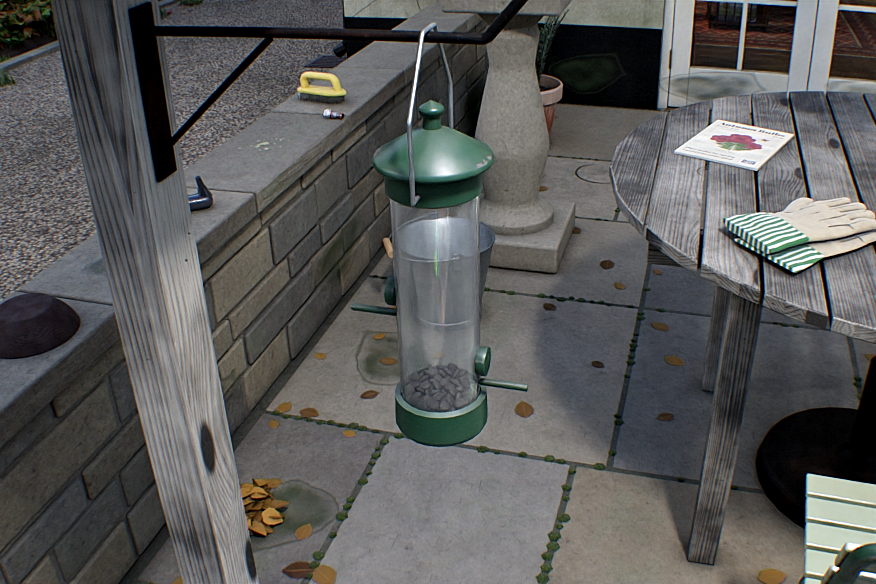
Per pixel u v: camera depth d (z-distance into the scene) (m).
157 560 1.789
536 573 1.734
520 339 2.501
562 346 2.461
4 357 1.451
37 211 3.196
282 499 1.947
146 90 0.675
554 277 2.815
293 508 1.922
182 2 6.679
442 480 1.991
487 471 2.012
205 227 1.894
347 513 1.906
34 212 3.189
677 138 1.818
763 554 1.743
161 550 1.814
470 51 3.853
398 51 3.189
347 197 2.679
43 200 3.289
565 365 2.378
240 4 6.589
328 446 2.109
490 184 2.856
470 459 2.052
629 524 1.842
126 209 0.711
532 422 2.166
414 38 0.600
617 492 1.932
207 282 1.963
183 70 4.904
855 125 1.873
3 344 1.451
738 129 1.844
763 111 1.967
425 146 0.617
